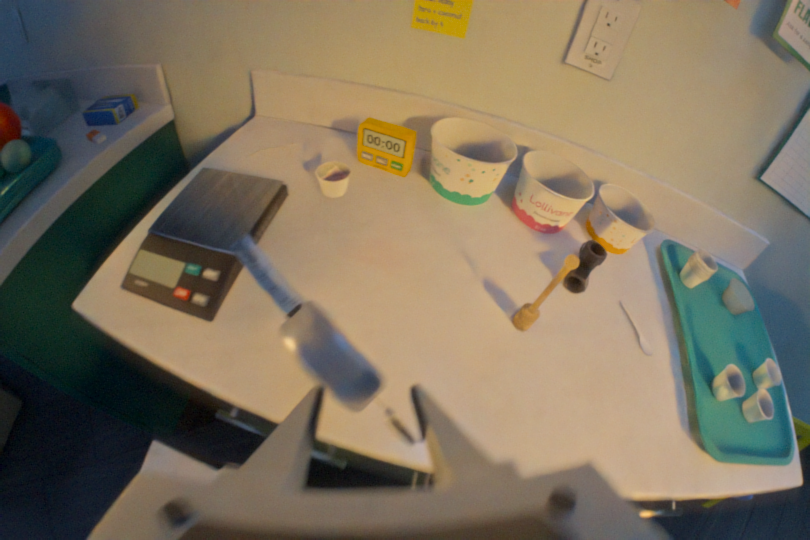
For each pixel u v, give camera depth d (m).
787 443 0.229
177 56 0.472
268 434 0.332
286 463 0.079
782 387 0.280
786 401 0.265
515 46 0.367
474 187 0.404
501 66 0.393
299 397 0.253
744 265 0.456
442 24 0.367
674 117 0.355
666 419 0.269
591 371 0.300
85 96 0.553
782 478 0.208
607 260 0.409
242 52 0.454
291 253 0.345
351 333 0.297
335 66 0.450
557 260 0.393
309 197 0.404
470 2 0.336
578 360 0.307
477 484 0.060
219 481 0.065
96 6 0.385
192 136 0.620
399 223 0.395
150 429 0.721
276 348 0.277
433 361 0.290
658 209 0.453
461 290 0.344
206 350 0.263
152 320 0.269
